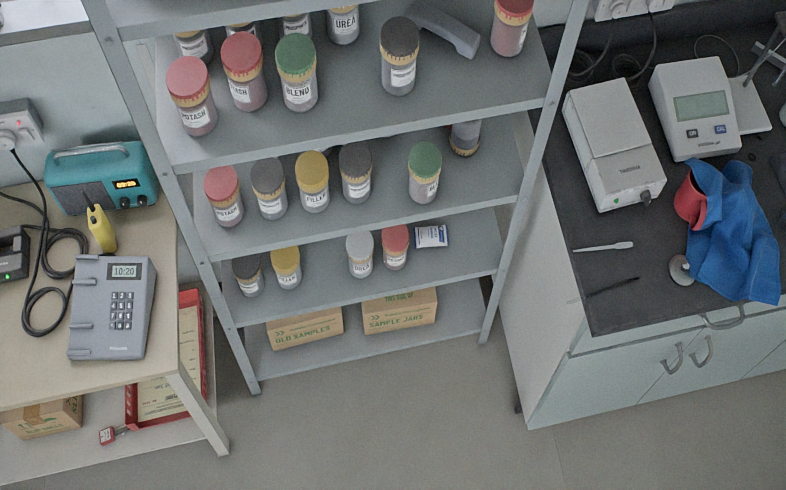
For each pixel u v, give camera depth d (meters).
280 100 1.410
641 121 1.663
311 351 2.284
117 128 1.734
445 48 1.476
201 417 1.945
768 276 1.582
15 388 1.578
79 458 2.066
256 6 1.086
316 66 1.449
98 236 1.657
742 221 1.585
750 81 1.799
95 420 2.115
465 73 1.448
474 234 2.044
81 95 1.625
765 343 2.005
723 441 2.300
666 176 1.696
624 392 2.090
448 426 2.306
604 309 1.543
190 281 2.383
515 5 1.374
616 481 2.239
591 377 1.893
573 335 1.664
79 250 1.730
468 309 2.357
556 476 2.242
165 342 1.631
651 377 2.025
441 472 2.242
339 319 2.221
